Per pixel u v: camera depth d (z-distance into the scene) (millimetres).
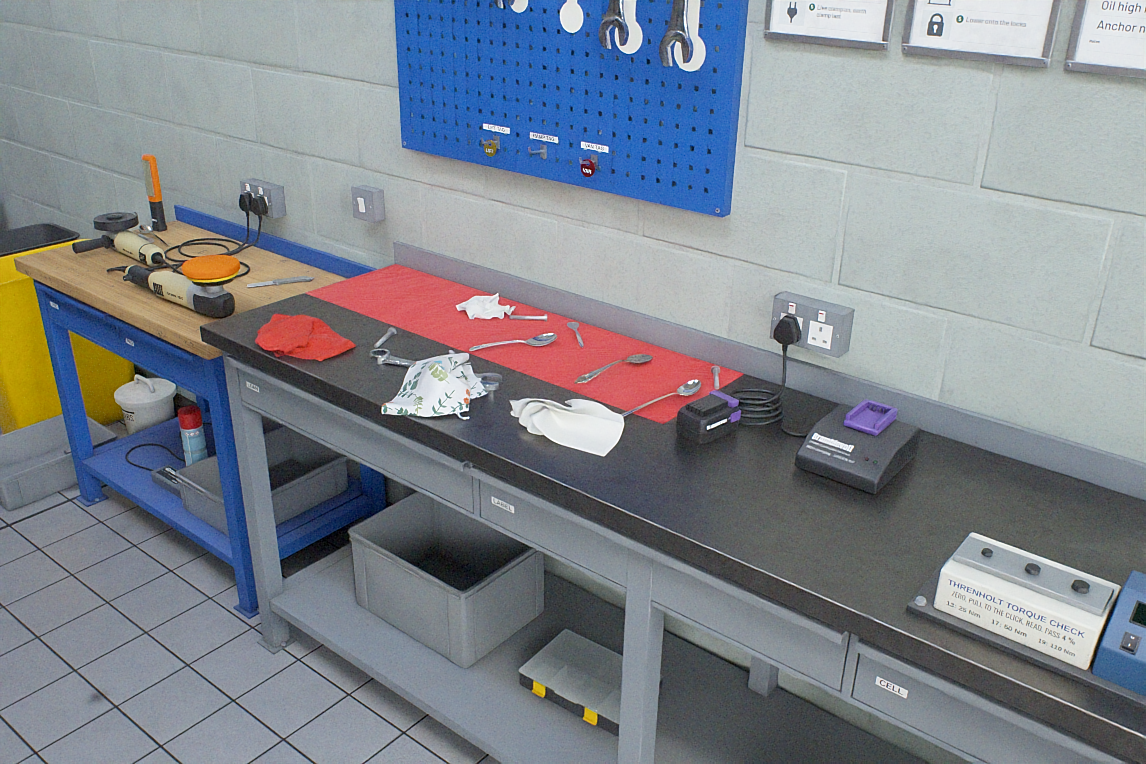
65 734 2346
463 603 2262
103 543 3046
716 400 1827
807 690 2275
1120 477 1671
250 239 3045
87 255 2943
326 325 2239
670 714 2224
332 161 2732
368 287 2507
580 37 2051
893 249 1810
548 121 2174
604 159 2113
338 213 2786
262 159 2929
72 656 2588
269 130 2862
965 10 1598
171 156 3236
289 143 2823
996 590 1307
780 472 1720
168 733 2356
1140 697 1223
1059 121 1570
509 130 2252
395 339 2213
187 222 3243
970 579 1327
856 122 1777
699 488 1668
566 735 2161
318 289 2487
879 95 1736
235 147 2995
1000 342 1743
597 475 1700
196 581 2886
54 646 2621
